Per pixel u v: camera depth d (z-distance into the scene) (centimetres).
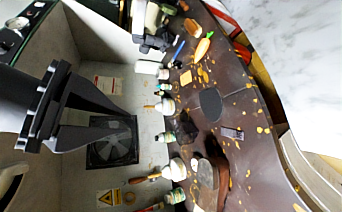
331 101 11.4
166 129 70.7
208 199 23.8
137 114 70.6
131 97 74.5
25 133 5.1
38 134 5.4
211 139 35.7
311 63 12.8
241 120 26.4
